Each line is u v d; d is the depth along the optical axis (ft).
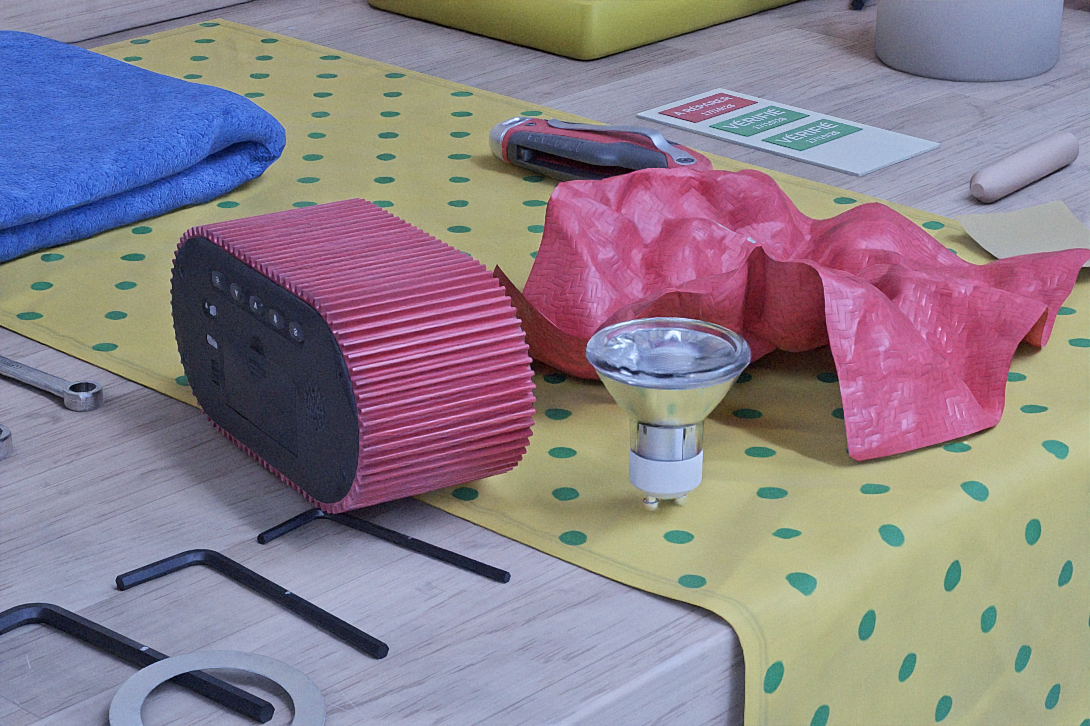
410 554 2.573
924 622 2.651
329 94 4.035
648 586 2.502
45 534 2.608
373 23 4.439
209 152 3.540
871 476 2.740
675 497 2.640
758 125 3.886
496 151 3.675
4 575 2.524
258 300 2.666
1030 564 2.781
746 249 3.187
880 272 3.055
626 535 2.610
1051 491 2.784
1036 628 2.829
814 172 3.703
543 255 3.071
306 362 2.592
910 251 3.283
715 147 3.808
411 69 4.178
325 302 2.560
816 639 2.511
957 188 3.642
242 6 4.538
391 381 2.534
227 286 2.736
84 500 2.682
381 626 2.434
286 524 2.611
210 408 2.833
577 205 3.104
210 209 3.526
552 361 2.905
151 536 2.606
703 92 4.070
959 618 2.701
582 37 4.206
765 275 2.809
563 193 3.105
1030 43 4.129
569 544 2.590
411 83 4.094
